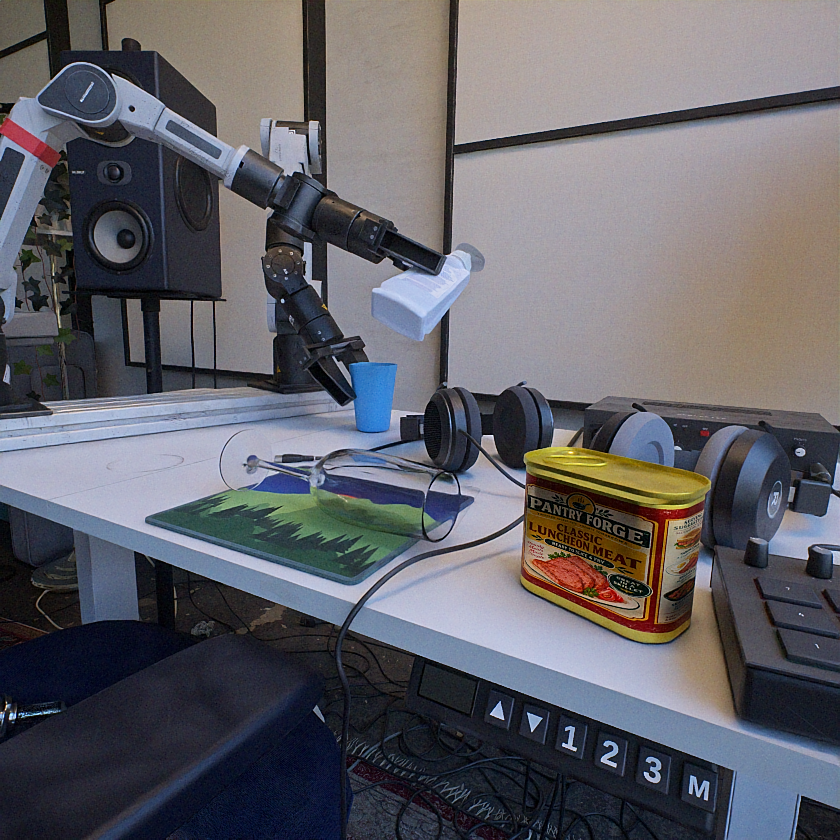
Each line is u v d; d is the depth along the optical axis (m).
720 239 1.105
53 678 0.611
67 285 2.288
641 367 1.212
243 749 0.263
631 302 1.204
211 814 0.454
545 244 1.279
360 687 1.441
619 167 1.178
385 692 1.403
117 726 0.263
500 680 0.272
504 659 0.269
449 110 1.341
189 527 0.412
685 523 0.269
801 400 1.075
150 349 1.301
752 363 1.106
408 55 1.460
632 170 1.167
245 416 0.842
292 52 1.560
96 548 0.958
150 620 1.735
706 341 1.142
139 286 1.163
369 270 1.616
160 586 1.393
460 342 1.425
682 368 1.171
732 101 1.066
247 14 1.620
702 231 1.119
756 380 1.107
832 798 0.207
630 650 0.274
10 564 2.098
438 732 1.265
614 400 0.755
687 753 0.240
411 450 0.687
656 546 0.269
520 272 1.317
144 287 1.163
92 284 1.168
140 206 1.137
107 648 0.676
